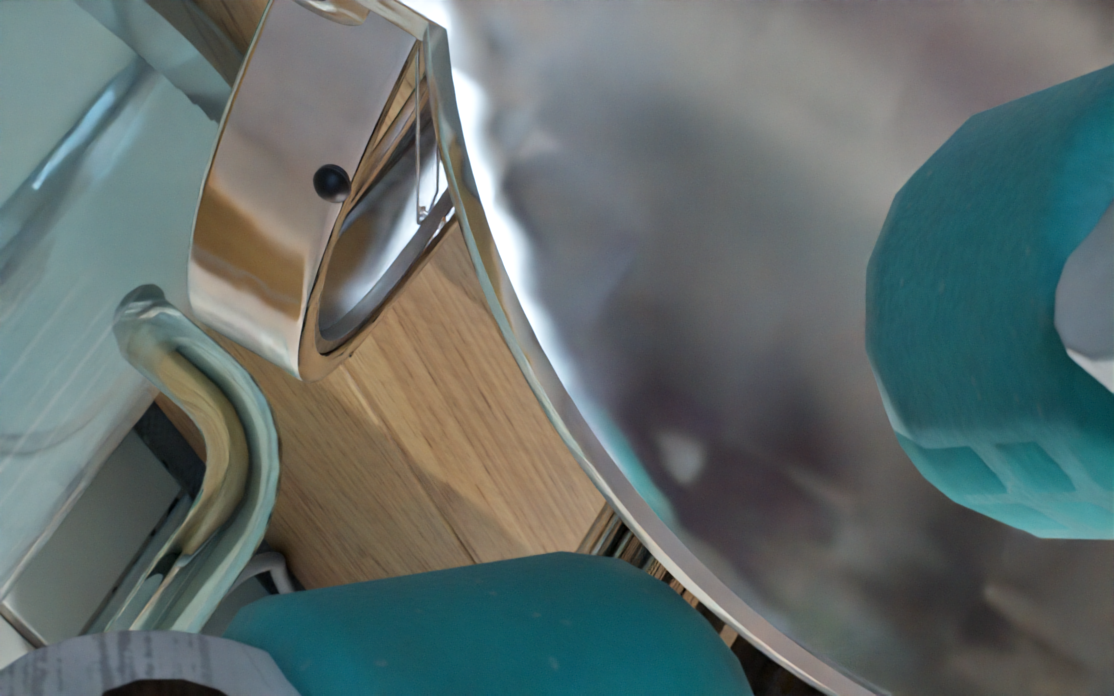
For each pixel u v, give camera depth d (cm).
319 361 23.5
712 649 7.7
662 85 15.6
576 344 15.2
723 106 15.7
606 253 15.4
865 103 15.9
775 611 15.2
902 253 7.6
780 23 15.9
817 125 15.8
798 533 15.3
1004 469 7.3
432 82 15.6
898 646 15.3
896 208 7.9
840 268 15.7
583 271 15.3
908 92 16.0
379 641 7.1
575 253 15.3
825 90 15.9
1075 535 7.6
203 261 21.1
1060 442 6.8
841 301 15.6
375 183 28.2
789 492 15.4
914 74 16.0
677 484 15.2
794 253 15.6
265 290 20.9
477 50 15.4
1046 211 6.7
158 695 6.8
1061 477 7.0
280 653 7.2
